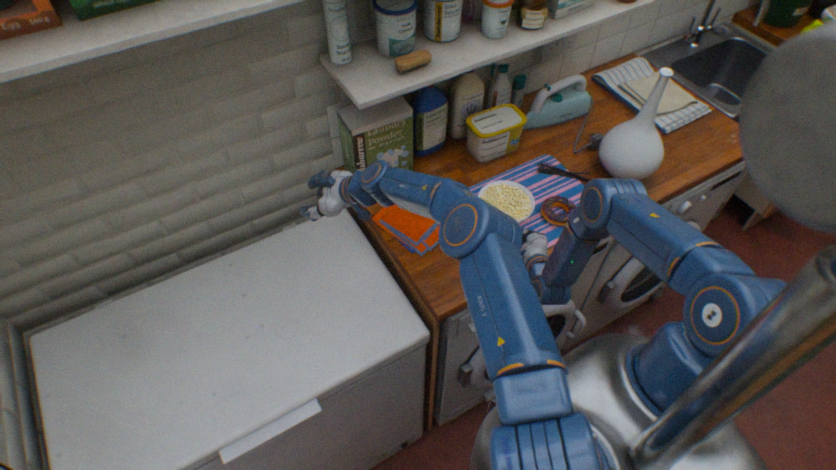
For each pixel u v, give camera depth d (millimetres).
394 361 1427
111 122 1227
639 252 876
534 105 1775
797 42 287
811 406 2172
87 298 1538
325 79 1454
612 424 782
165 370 1334
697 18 2203
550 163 1723
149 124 1279
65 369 1332
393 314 1442
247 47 1275
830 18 2085
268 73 1351
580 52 1950
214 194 1522
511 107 1720
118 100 1204
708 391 548
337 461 1719
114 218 1404
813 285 403
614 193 956
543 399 599
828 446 2074
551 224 1563
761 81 312
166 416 1263
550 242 1522
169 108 1277
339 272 1525
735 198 2885
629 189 969
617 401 797
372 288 1493
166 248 1565
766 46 2224
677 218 874
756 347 472
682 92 1909
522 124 1671
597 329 2341
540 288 1218
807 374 2259
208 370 1336
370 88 1294
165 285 1490
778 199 324
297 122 1506
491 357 662
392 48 1352
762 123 318
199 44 1214
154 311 1438
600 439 745
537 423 592
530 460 557
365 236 1709
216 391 1302
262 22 1253
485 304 700
